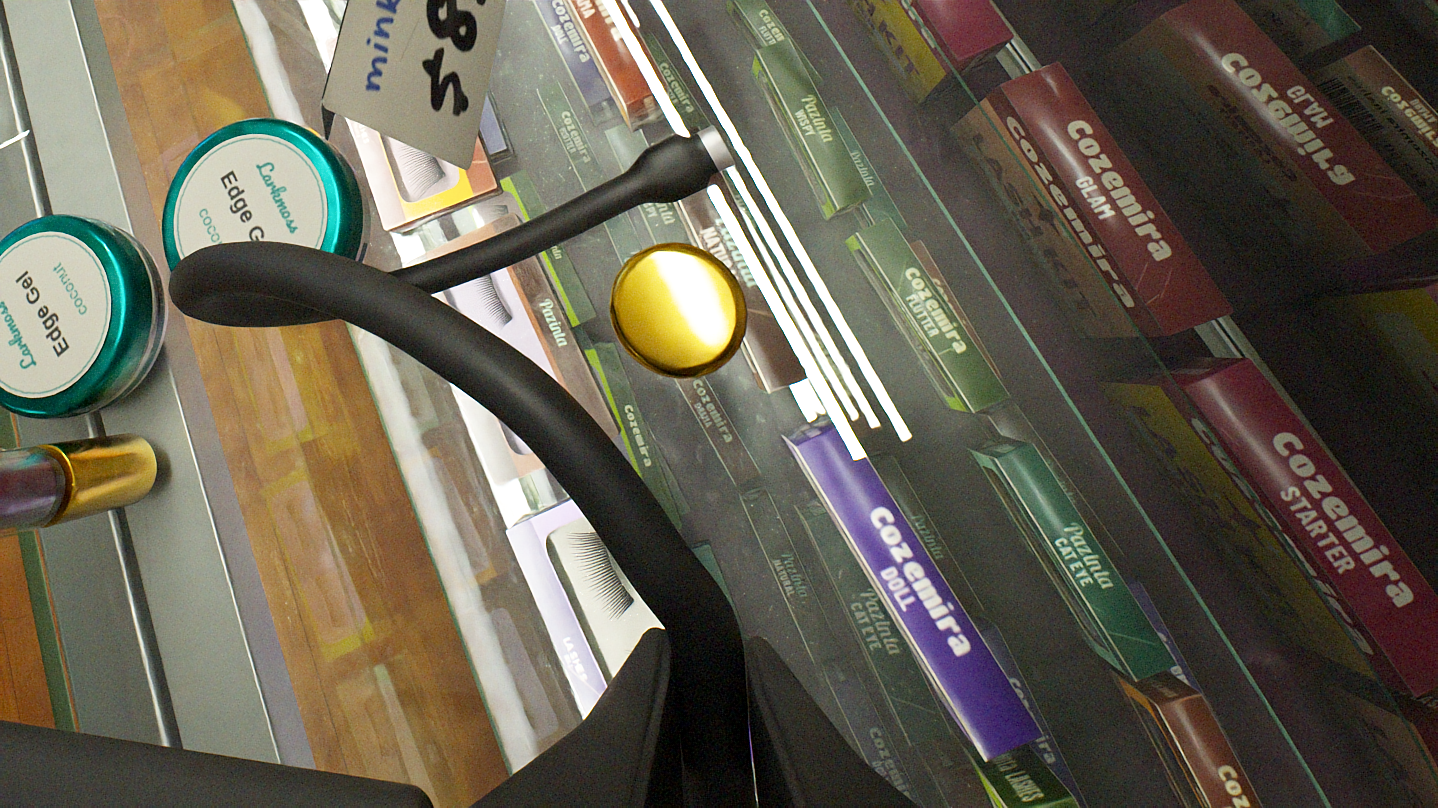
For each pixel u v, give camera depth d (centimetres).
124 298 23.6
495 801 7.2
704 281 12.2
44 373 23.5
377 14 21.3
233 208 23.4
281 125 23.9
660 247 12.5
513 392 11.1
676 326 12.1
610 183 22.2
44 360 23.6
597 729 8.6
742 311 12.0
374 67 21.2
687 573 10.5
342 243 22.5
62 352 23.5
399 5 21.9
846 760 8.0
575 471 10.8
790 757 8.1
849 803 7.2
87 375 23.2
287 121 24.0
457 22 23.7
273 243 14.0
